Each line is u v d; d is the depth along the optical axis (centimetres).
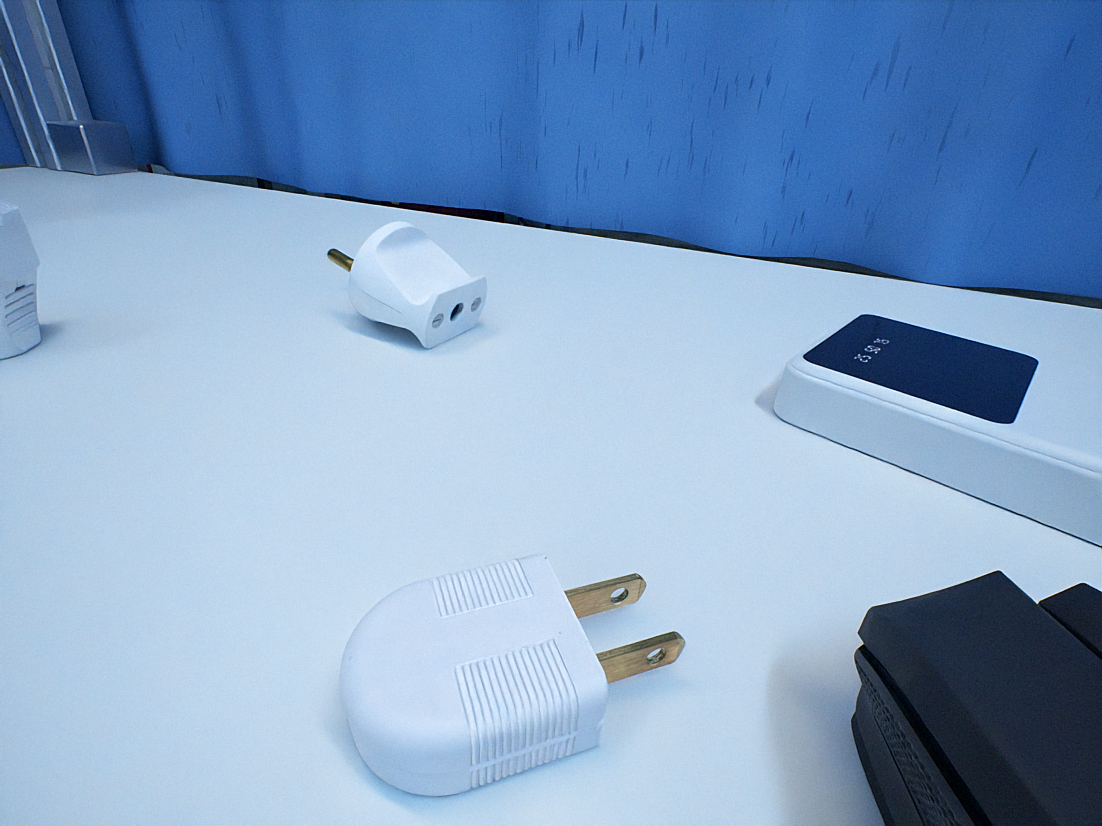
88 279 24.3
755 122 30.8
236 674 9.0
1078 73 25.8
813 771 8.1
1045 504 13.1
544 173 37.2
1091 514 12.6
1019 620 7.4
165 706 8.5
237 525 11.9
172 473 13.2
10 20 41.0
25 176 43.3
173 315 21.4
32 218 32.6
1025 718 5.8
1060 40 25.1
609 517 12.7
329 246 30.8
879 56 29.1
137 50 44.3
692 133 33.6
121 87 48.4
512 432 15.5
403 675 7.5
